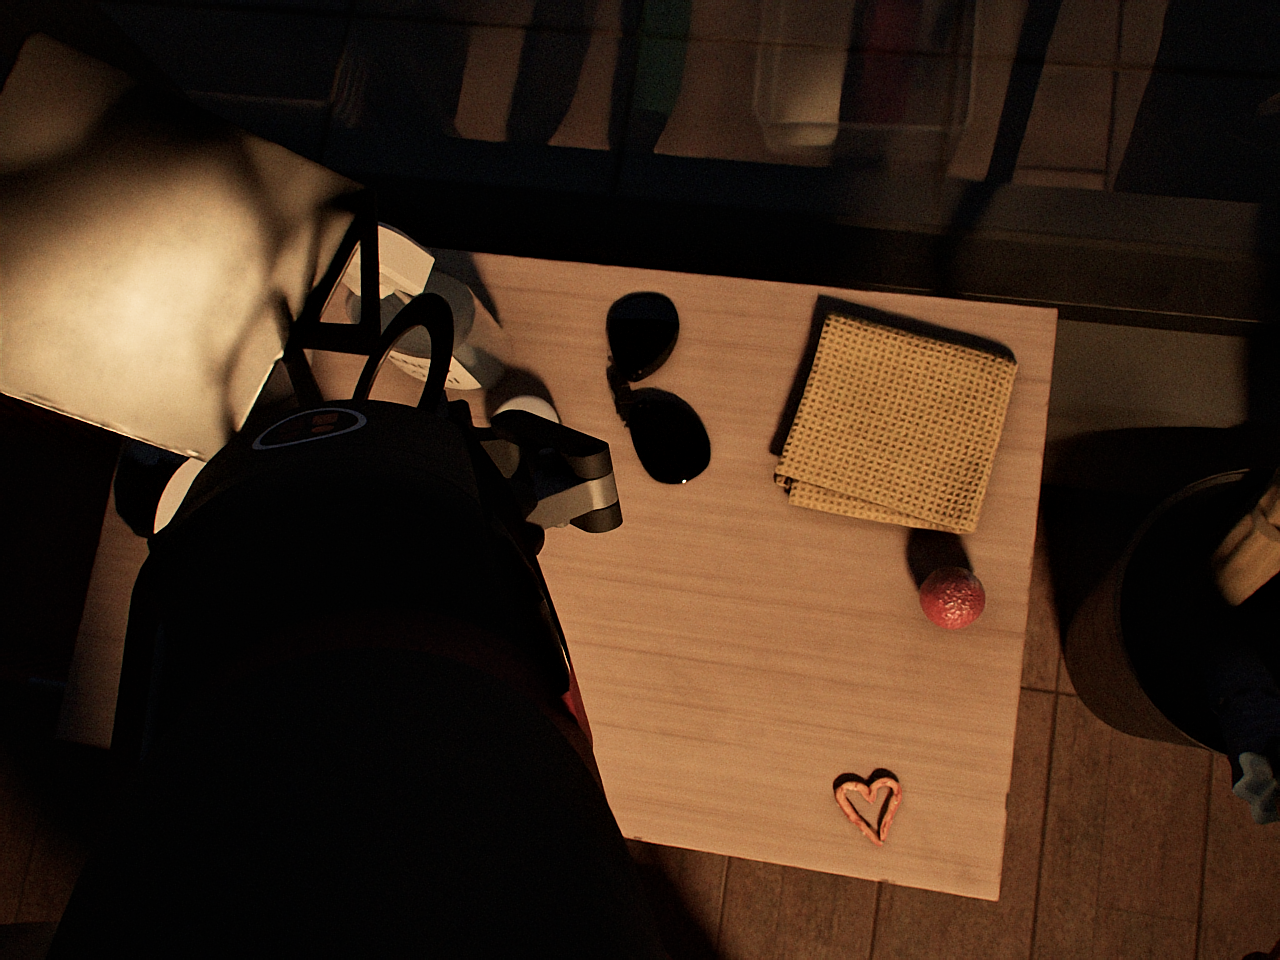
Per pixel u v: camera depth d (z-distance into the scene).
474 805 0.194
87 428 1.596
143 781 0.215
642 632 0.867
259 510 0.250
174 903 0.180
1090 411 1.208
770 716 0.844
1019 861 1.536
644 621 0.868
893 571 0.851
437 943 0.171
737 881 1.576
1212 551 1.204
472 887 0.180
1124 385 1.181
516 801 0.200
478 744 0.208
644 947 0.198
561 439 0.409
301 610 0.256
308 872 0.178
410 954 0.168
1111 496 1.515
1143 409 1.176
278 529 0.250
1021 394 0.862
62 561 1.652
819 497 0.859
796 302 0.896
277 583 0.253
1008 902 1.529
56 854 1.702
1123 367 1.185
